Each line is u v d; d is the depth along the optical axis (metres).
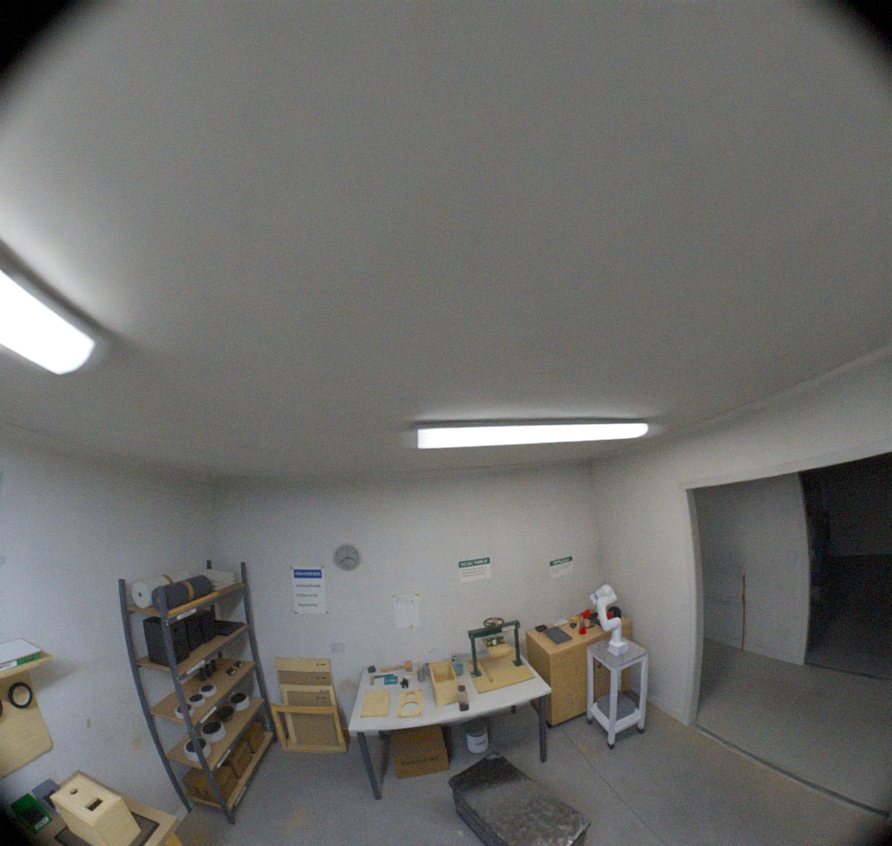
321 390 0.612
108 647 0.523
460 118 0.136
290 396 0.615
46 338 0.117
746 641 1.521
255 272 0.253
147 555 0.998
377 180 0.185
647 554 1.852
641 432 1.195
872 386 0.395
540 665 1.771
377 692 1.405
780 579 1.362
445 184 0.198
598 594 1.779
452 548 2.178
